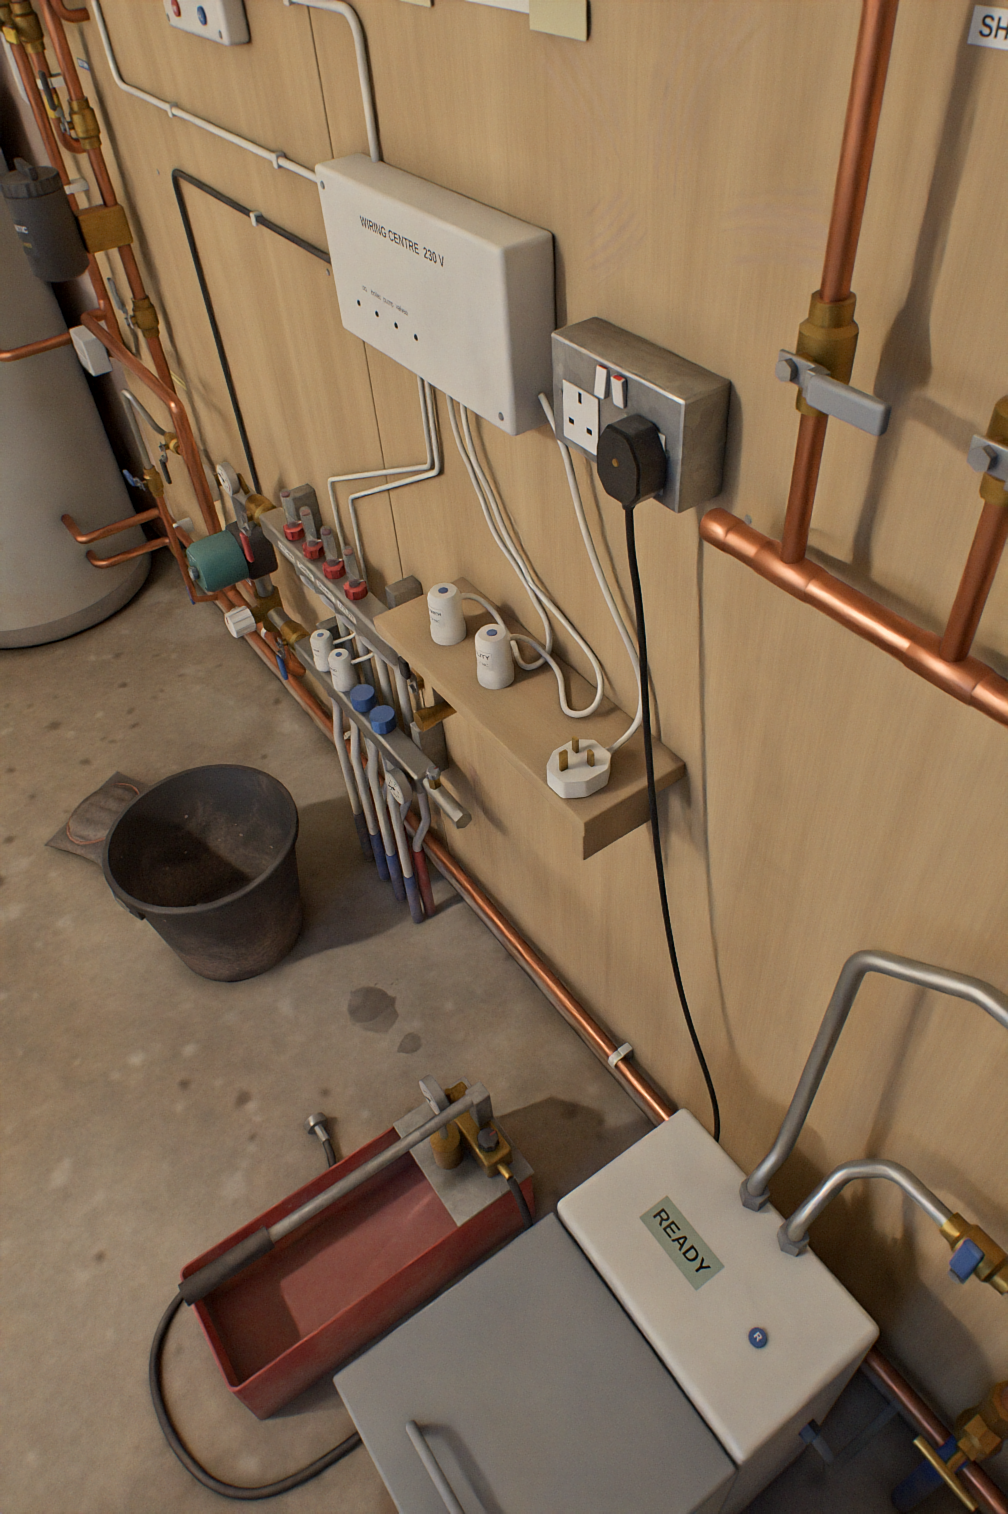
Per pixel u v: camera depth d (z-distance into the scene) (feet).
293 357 4.288
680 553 2.640
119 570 8.223
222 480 4.961
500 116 2.453
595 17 2.065
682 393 2.174
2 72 6.399
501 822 4.738
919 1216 3.151
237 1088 5.348
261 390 4.820
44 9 4.513
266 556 5.420
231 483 4.906
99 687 7.739
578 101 2.212
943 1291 3.238
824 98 1.723
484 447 3.258
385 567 4.500
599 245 2.365
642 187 2.168
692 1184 3.269
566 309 2.578
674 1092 4.440
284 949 5.836
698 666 2.805
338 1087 5.313
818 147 1.775
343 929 6.016
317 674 5.303
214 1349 4.038
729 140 1.925
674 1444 2.827
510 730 3.241
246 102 3.571
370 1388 2.973
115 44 4.377
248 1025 5.607
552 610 3.305
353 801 5.968
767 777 2.768
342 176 2.910
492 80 2.418
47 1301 4.669
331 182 2.965
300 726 7.282
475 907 5.969
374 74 2.824
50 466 7.355
